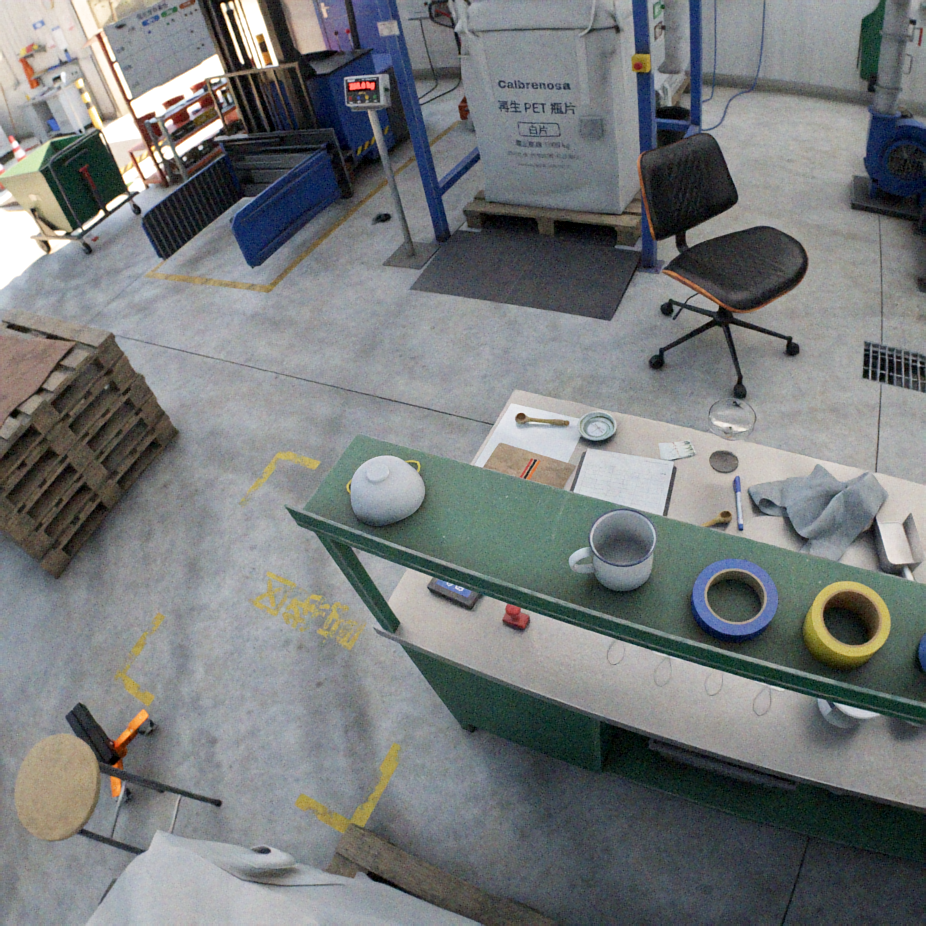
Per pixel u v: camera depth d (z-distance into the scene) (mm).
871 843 1331
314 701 2080
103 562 2631
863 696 652
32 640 2387
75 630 2399
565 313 3257
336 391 3133
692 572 835
